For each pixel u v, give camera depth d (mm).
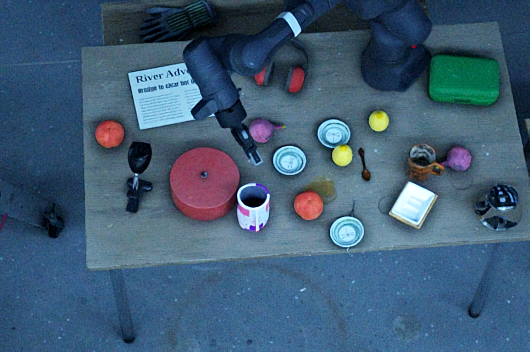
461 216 4009
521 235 3983
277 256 3955
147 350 4587
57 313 4645
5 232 4785
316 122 4152
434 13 5238
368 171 4069
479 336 4624
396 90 4205
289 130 4138
